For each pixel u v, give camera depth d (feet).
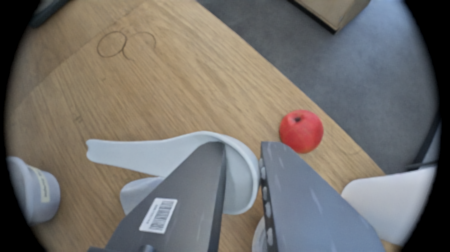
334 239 0.179
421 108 4.005
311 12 4.723
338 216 0.203
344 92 4.213
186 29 1.213
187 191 0.255
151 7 1.292
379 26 4.741
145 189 0.880
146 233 0.199
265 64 1.110
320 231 0.189
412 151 3.734
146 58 1.163
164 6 1.287
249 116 1.023
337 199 0.226
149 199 0.245
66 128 1.056
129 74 1.136
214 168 0.296
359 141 3.877
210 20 1.225
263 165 0.316
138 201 0.888
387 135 3.876
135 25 1.250
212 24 1.215
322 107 4.134
